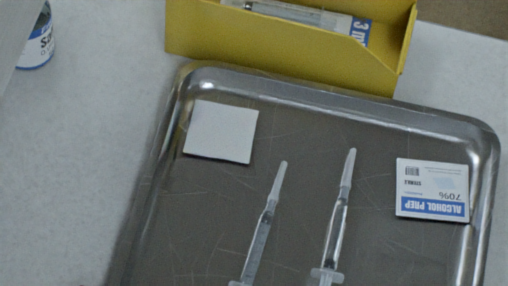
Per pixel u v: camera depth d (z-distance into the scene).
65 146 1.021
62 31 1.084
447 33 1.112
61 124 1.032
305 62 1.044
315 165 1.026
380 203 1.011
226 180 1.013
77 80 1.057
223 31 1.038
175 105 1.026
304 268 0.975
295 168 1.023
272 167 1.022
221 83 1.058
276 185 1.001
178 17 1.038
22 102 1.041
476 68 1.094
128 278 0.953
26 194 0.994
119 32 1.087
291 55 1.041
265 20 1.014
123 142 1.027
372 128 1.050
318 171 1.023
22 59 1.043
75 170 1.009
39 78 1.055
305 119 1.050
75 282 0.956
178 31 1.052
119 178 1.008
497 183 1.031
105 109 1.043
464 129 1.042
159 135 1.009
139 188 0.981
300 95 1.052
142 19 1.097
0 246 0.968
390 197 1.015
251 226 0.991
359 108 1.049
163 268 0.966
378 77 1.036
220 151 1.021
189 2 1.020
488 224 0.986
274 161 1.026
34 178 1.003
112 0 1.106
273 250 0.981
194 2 1.018
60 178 1.004
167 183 1.007
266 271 0.971
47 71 1.060
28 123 1.030
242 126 1.036
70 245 0.973
